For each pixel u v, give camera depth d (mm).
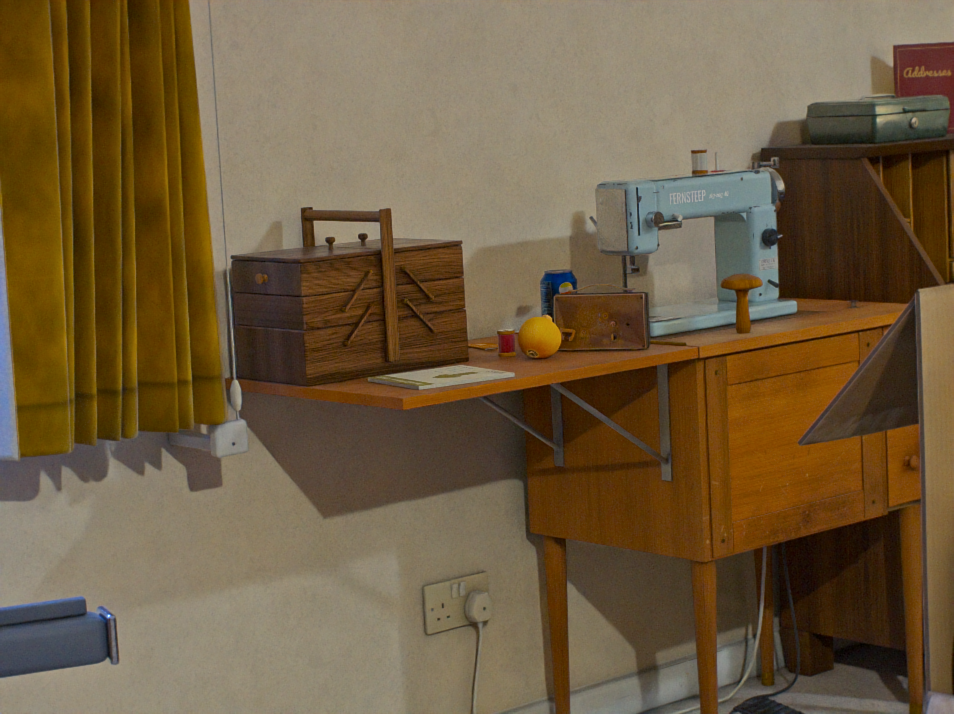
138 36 3299
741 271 4048
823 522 3923
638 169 4220
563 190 4097
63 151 3190
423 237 3887
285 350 3477
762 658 4438
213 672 3651
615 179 4182
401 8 3825
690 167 4312
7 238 3172
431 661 3956
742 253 4041
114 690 3529
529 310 4060
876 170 4351
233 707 3681
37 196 3174
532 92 4033
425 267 3575
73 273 3258
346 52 3753
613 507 3880
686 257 4320
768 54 4438
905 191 4416
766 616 4420
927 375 2154
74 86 3219
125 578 3530
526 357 3656
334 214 3594
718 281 4093
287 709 3754
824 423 2266
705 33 4317
